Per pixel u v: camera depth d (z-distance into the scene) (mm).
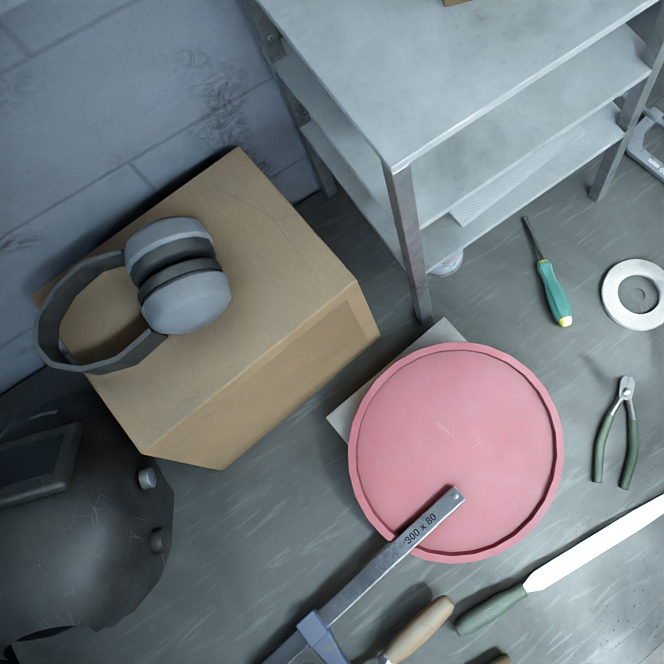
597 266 1114
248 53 819
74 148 768
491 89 624
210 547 976
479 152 775
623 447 1021
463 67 632
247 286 818
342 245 1126
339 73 630
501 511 972
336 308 842
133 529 836
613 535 971
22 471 806
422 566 968
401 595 956
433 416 969
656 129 1197
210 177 865
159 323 735
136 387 779
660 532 983
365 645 935
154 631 941
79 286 799
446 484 966
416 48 639
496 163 771
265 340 797
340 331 915
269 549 975
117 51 703
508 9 653
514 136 782
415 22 648
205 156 919
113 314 806
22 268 869
